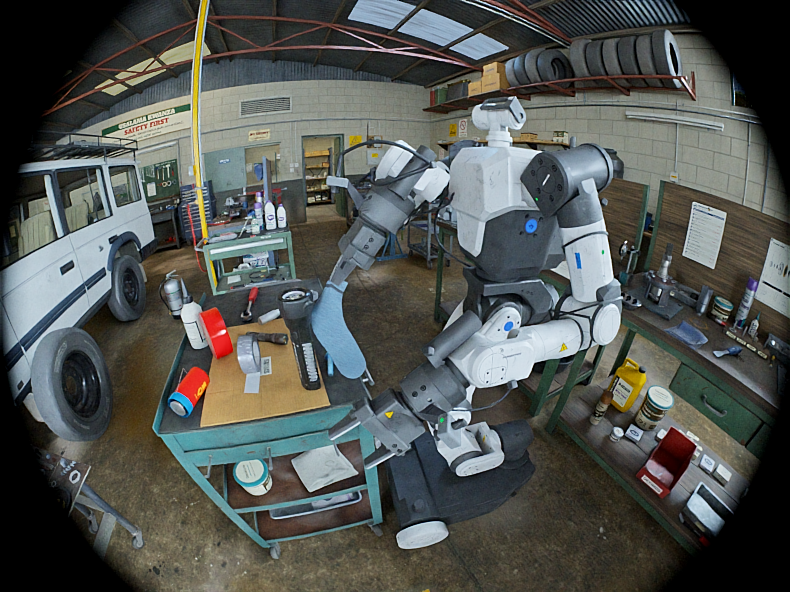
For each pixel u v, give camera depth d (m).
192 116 1.774
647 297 0.999
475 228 0.641
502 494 0.975
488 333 0.723
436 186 0.503
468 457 0.995
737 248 0.743
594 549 0.744
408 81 6.115
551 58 2.624
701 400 0.615
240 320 0.901
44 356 0.740
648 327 0.835
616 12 1.550
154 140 4.352
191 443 0.491
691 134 1.712
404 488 1.014
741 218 0.691
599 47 1.918
